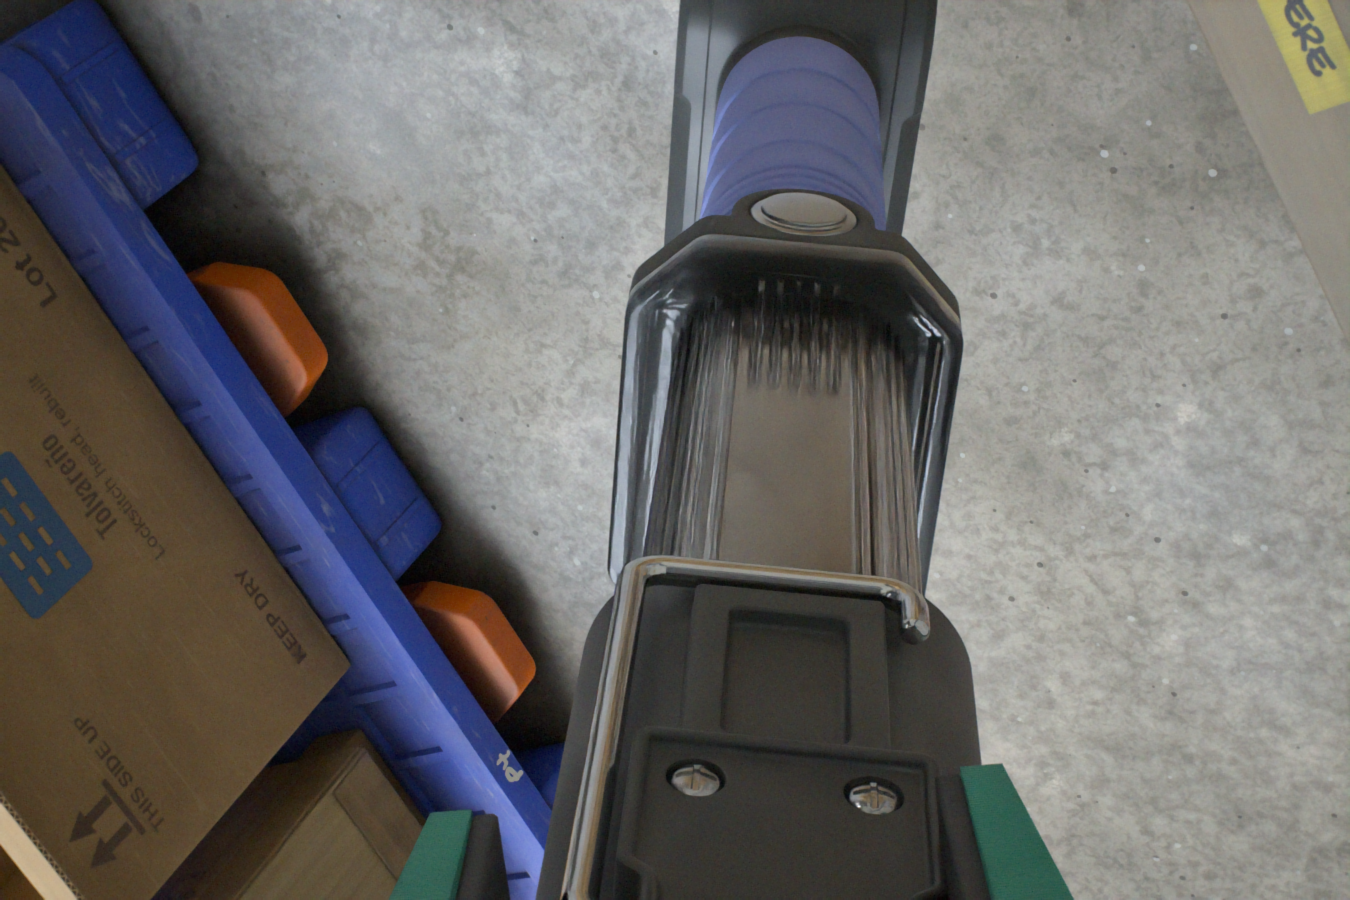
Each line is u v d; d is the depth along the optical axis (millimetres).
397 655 2048
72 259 1932
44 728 1799
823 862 163
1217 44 671
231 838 2054
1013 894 142
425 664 2055
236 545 2007
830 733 185
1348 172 677
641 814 167
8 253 1878
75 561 1861
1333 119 669
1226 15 665
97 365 1927
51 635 1825
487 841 160
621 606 195
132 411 1946
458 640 2103
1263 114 678
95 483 1897
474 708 2094
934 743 188
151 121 1941
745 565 204
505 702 2126
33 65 1850
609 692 183
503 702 2128
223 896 1935
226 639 1973
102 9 1928
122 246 1888
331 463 2021
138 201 1914
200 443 2003
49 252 1913
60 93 1863
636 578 200
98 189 1873
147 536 1928
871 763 175
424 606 2098
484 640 2087
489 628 2092
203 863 2037
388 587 2040
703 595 200
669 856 163
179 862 1876
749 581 203
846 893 160
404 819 2091
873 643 194
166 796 1881
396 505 2076
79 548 1867
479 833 161
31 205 1916
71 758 1813
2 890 2037
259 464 1976
